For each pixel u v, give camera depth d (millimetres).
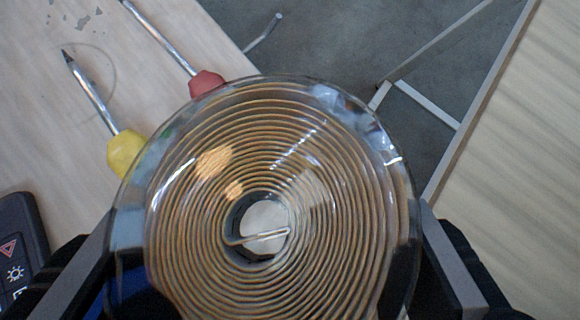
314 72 1145
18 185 269
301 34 1182
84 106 295
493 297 77
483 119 308
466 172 290
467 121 333
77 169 279
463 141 308
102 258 76
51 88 296
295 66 1141
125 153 265
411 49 1231
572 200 297
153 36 313
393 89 1169
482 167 294
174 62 320
